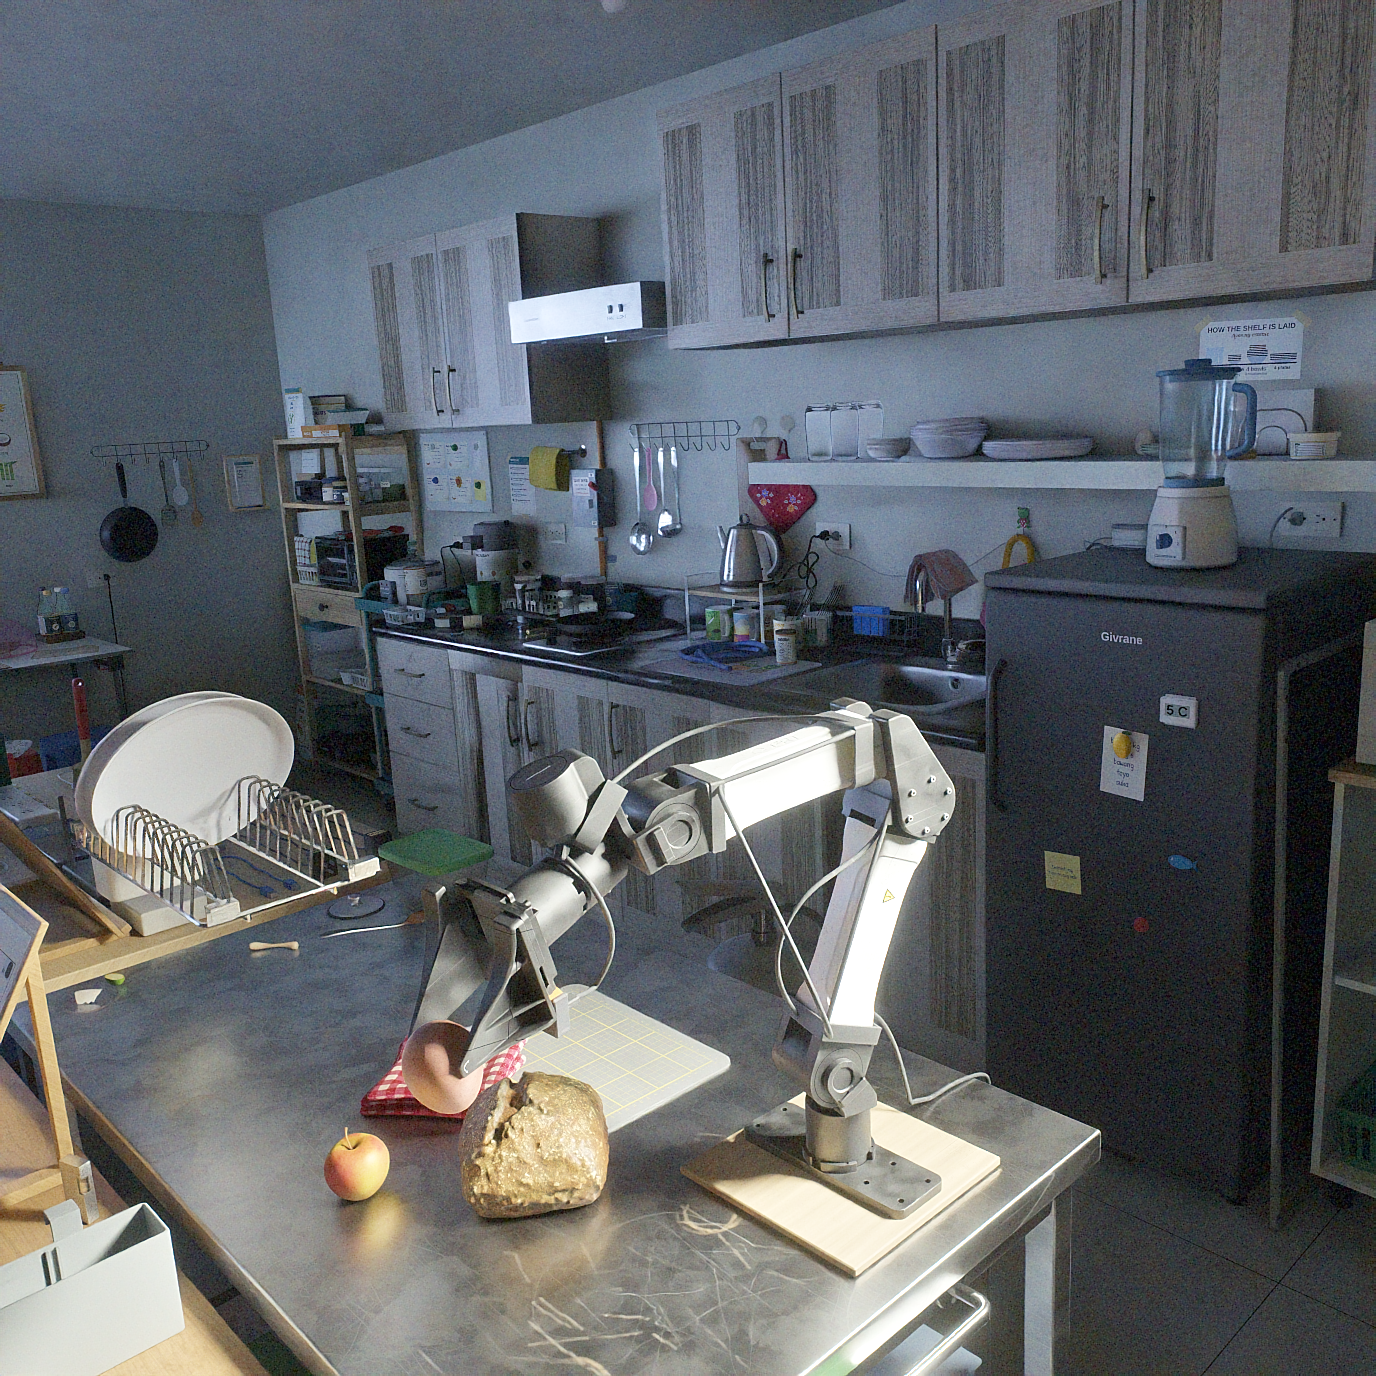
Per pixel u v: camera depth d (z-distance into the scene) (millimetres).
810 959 2113
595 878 995
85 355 5119
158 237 5256
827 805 3457
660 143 3226
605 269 3948
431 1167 1252
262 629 5782
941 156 2635
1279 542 2589
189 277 5363
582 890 992
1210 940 2206
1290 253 2171
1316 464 2289
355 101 3658
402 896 1969
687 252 3228
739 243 3092
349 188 4962
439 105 3755
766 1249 1105
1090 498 2880
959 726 2571
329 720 5570
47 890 2075
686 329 3282
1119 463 2568
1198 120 2242
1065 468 2659
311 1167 1263
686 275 3246
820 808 2836
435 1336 1021
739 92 3003
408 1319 1042
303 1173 1253
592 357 3973
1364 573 2307
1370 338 2394
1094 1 2338
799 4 2973
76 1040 1554
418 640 4041
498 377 3929
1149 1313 2106
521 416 3879
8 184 4585
